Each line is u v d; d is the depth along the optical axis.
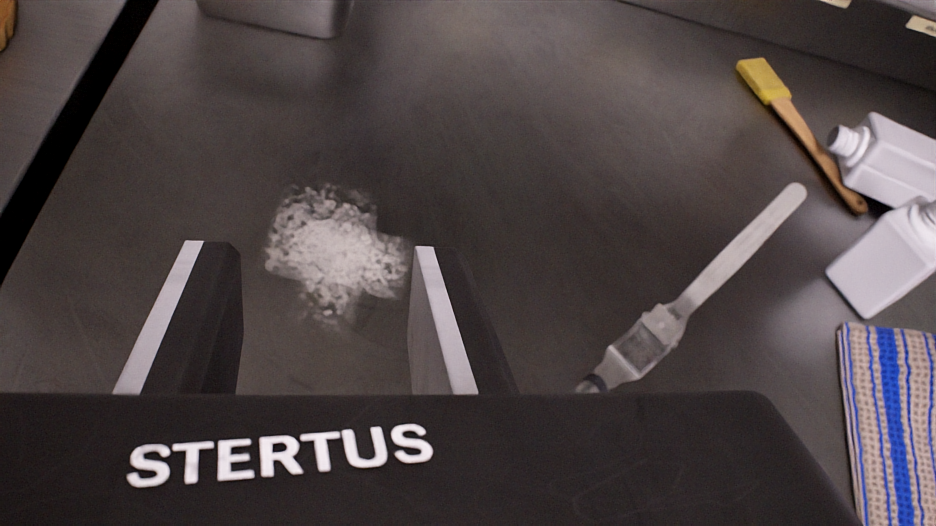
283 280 0.556
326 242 0.581
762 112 0.774
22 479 0.056
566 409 0.070
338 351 0.534
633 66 0.771
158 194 0.574
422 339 0.119
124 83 0.627
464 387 0.091
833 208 0.718
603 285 0.612
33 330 0.496
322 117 0.649
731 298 0.632
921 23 0.794
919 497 0.551
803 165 0.743
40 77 0.613
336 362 0.530
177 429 0.062
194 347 0.094
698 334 0.605
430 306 0.111
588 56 0.765
